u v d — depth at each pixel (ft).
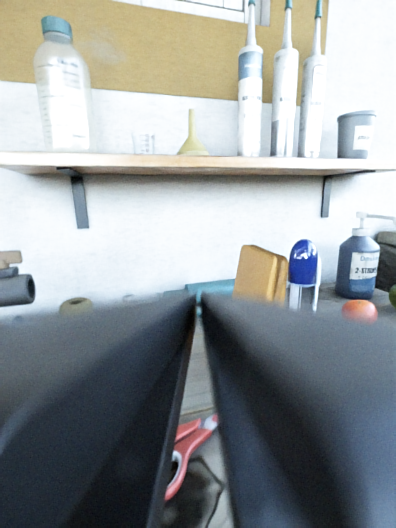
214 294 0.238
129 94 1.966
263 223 2.507
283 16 2.139
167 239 2.286
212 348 0.218
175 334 0.179
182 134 2.131
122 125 1.998
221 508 0.793
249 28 1.808
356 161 1.991
